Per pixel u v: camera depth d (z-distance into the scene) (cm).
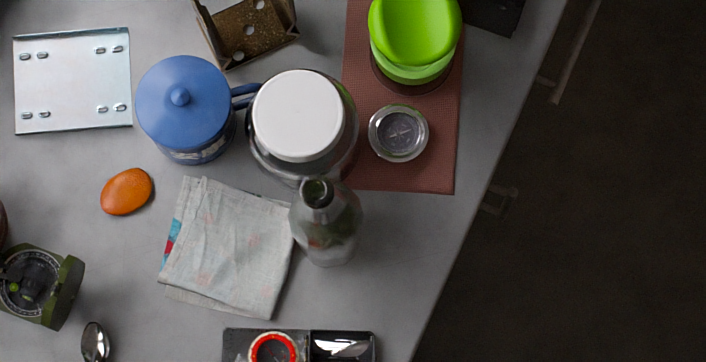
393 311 151.5
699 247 238.2
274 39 156.7
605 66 244.3
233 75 156.5
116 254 152.8
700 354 234.7
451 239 152.9
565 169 240.9
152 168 154.6
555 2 157.9
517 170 240.9
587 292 236.9
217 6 158.0
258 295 151.2
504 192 176.8
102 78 156.5
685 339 235.2
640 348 235.0
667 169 240.8
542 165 241.0
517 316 236.2
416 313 151.4
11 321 151.5
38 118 155.7
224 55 151.6
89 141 155.2
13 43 157.3
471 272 237.7
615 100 243.1
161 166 154.6
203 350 150.8
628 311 236.2
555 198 240.0
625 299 236.6
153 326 151.3
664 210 239.4
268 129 141.4
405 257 152.6
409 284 152.0
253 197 153.5
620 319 236.0
